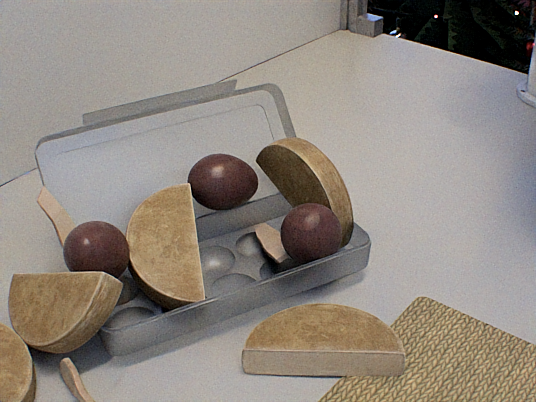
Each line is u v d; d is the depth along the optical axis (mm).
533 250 733
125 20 911
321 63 1187
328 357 567
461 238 752
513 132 974
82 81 892
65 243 579
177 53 1017
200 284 618
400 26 2210
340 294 674
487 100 1068
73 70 873
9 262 711
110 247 581
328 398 556
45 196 631
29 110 839
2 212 793
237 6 1083
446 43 1980
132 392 564
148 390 566
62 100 877
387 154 912
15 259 716
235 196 686
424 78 1138
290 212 647
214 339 620
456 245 741
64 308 556
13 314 596
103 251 575
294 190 707
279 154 707
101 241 575
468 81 1132
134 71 961
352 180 855
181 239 642
